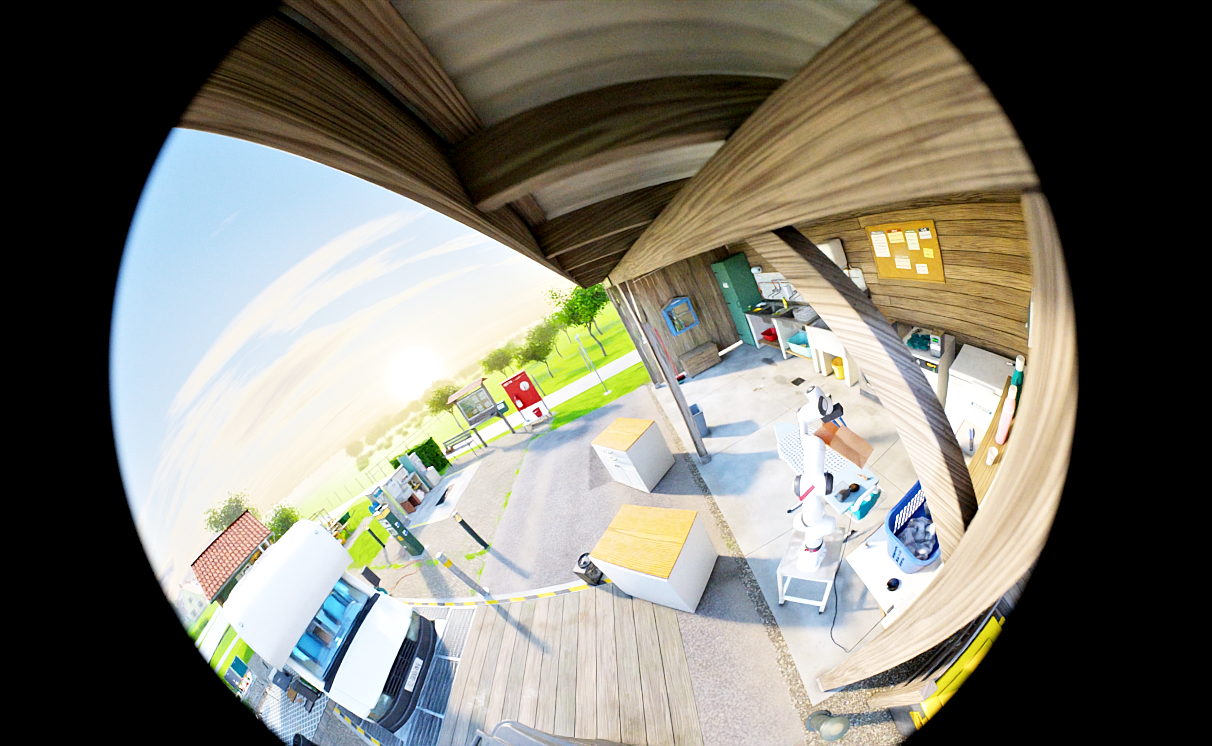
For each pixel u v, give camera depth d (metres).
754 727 0.469
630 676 1.299
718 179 0.389
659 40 0.198
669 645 1.467
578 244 0.865
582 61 0.225
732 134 0.280
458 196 0.260
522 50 0.184
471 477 6.934
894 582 0.479
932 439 0.159
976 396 0.698
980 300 0.654
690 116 0.271
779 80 0.231
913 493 0.640
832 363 3.104
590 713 1.020
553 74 0.244
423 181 0.179
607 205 0.828
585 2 0.120
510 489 5.362
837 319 0.306
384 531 5.949
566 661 1.611
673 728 0.714
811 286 0.335
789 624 1.106
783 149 0.217
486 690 1.349
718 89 0.252
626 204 0.826
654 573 1.580
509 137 0.282
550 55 0.206
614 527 2.202
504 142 0.284
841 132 0.127
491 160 0.291
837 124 0.124
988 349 0.650
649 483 3.464
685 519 1.904
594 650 1.661
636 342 6.076
